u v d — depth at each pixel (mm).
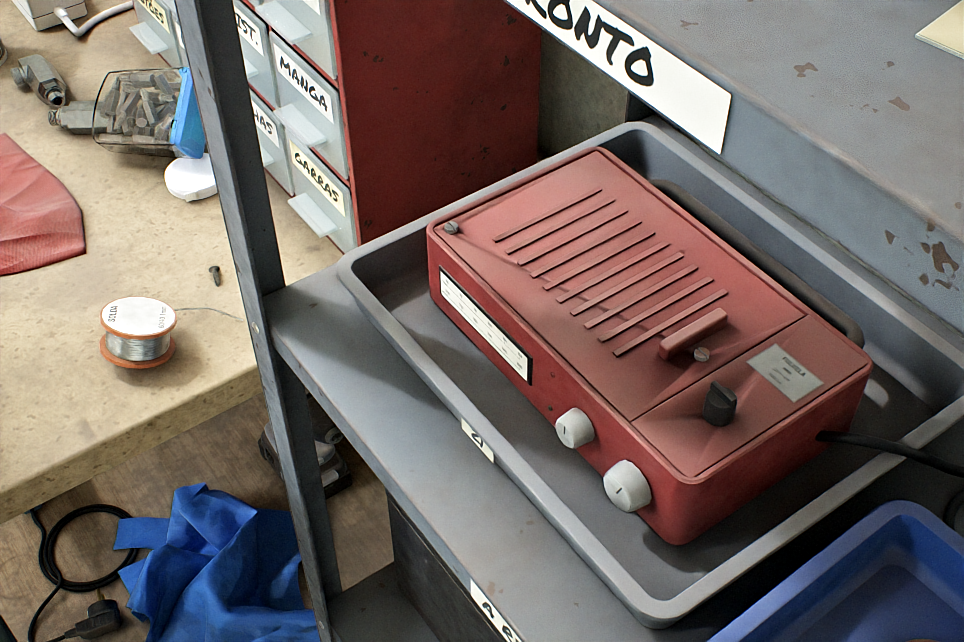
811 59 260
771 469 583
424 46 784
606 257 642
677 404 568
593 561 544
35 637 1343
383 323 650
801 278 703
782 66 258
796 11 274
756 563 543
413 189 865
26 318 869
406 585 974
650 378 582
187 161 978
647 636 553
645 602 527
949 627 552
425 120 828
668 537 573
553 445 629
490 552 586
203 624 1325
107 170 991
